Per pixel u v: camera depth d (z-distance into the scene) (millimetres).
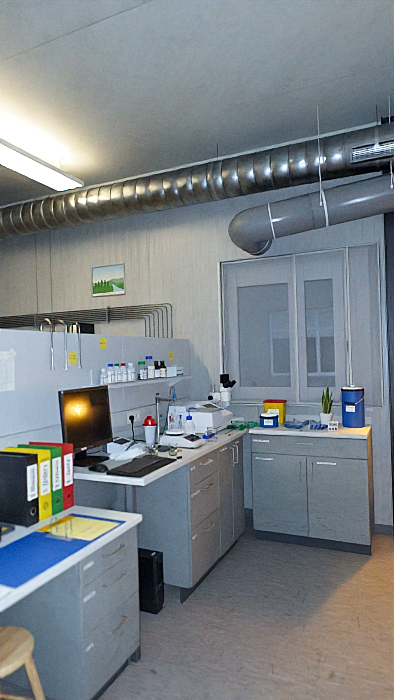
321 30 2620
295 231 3567
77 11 2427
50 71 2924
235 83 3108
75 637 1815
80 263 4964
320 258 3805
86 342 3002
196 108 3407
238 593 2841
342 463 3331
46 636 1877
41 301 5197
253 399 4067
